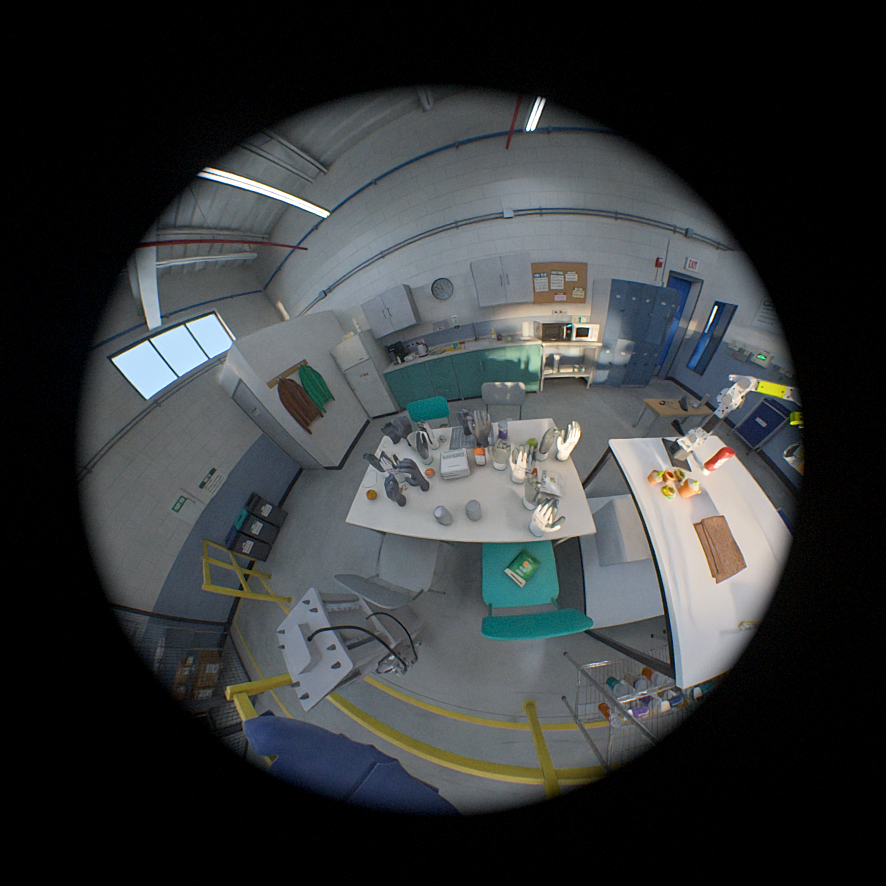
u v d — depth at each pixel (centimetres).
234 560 104.2
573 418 180.5
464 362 221.3
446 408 146.7
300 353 167.4
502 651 60.8
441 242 125.7
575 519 54.3
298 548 159.7
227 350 124.6
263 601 105.0
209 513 105.1
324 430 219.6
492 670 52.6
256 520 156.3
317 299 187.0
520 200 63.5
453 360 223.3
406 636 65.3
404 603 51.7
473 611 87.0
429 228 110.5
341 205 71.0
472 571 109.1
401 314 194.5
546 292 151.3
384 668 44.6
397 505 87.9
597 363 176.0
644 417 135.0
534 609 74.9
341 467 248.7
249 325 148.6
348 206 75.5
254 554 137.9
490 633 33.4
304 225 81.8
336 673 24.6
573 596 70.1
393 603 49.1
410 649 73.1
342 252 130.3
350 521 87.9
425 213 93.6
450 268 154.6
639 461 44.3
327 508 197.6
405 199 77.2
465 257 139.4
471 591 98.2
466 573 109.2
